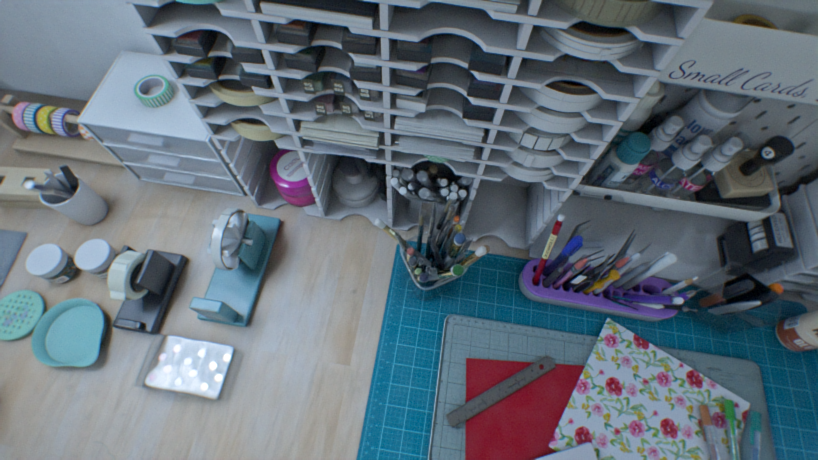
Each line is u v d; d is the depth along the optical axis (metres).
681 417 0.524
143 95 0.524
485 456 0.498
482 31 0.318
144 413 0.511
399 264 0.604
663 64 0.301
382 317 0.573
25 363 0.530
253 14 0.317
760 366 0.560
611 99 0.338
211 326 0.559
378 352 0.550
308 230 0.625
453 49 0.349
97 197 0.602
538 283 0.576
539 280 0.572
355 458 0.499
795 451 0.516
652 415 0.523
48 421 0.502
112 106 0.534
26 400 0.511
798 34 0.297
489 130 0.406
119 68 0.562
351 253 0.612
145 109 0.534
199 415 0.512
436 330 0.565
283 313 0.570
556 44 0.311
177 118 0.529
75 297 0.568
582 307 0.575
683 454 0.505
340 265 0.603
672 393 0.536
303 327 0.563
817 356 0.569
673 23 0.288
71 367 0.530
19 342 0.540
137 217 0.623
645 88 0.322
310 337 0.558
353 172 0.581
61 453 0.489
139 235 0.611
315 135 0.436
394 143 0.444
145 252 0.600
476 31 0.318
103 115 0.527
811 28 0.383
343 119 0.435
